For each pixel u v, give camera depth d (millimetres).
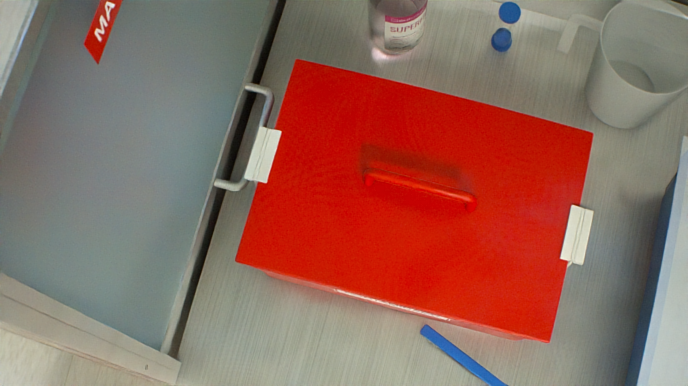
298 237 953
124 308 819
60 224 623
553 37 1086
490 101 1077
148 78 718
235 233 1071
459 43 1092
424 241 943
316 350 1041
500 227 940
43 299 599
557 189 943
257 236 956
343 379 1033
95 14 578
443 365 1028
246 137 1090
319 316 1047
